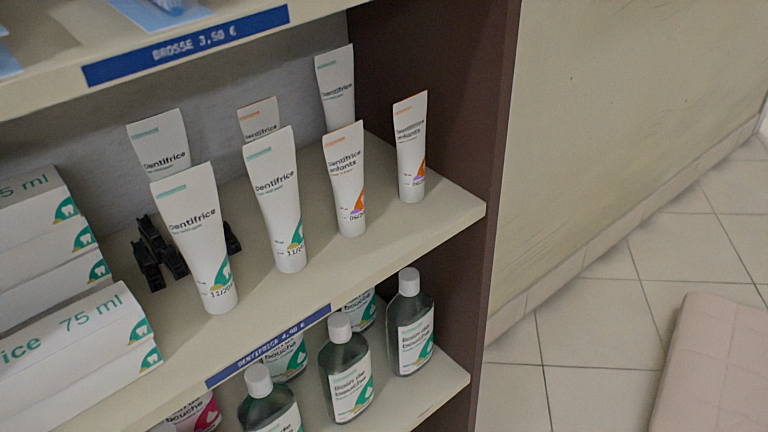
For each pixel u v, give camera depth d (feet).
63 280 1.636
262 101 1.945
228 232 1.945
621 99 4.324
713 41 4.953
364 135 2.527
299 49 2.231
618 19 3.749
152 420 1.539
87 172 1.917
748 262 5.412
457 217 2.077
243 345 1.672
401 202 2.156
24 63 1.007
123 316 1.463
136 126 1.706
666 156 5.527
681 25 4.398
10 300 1.560
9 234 1.474
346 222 1.971
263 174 1.661
